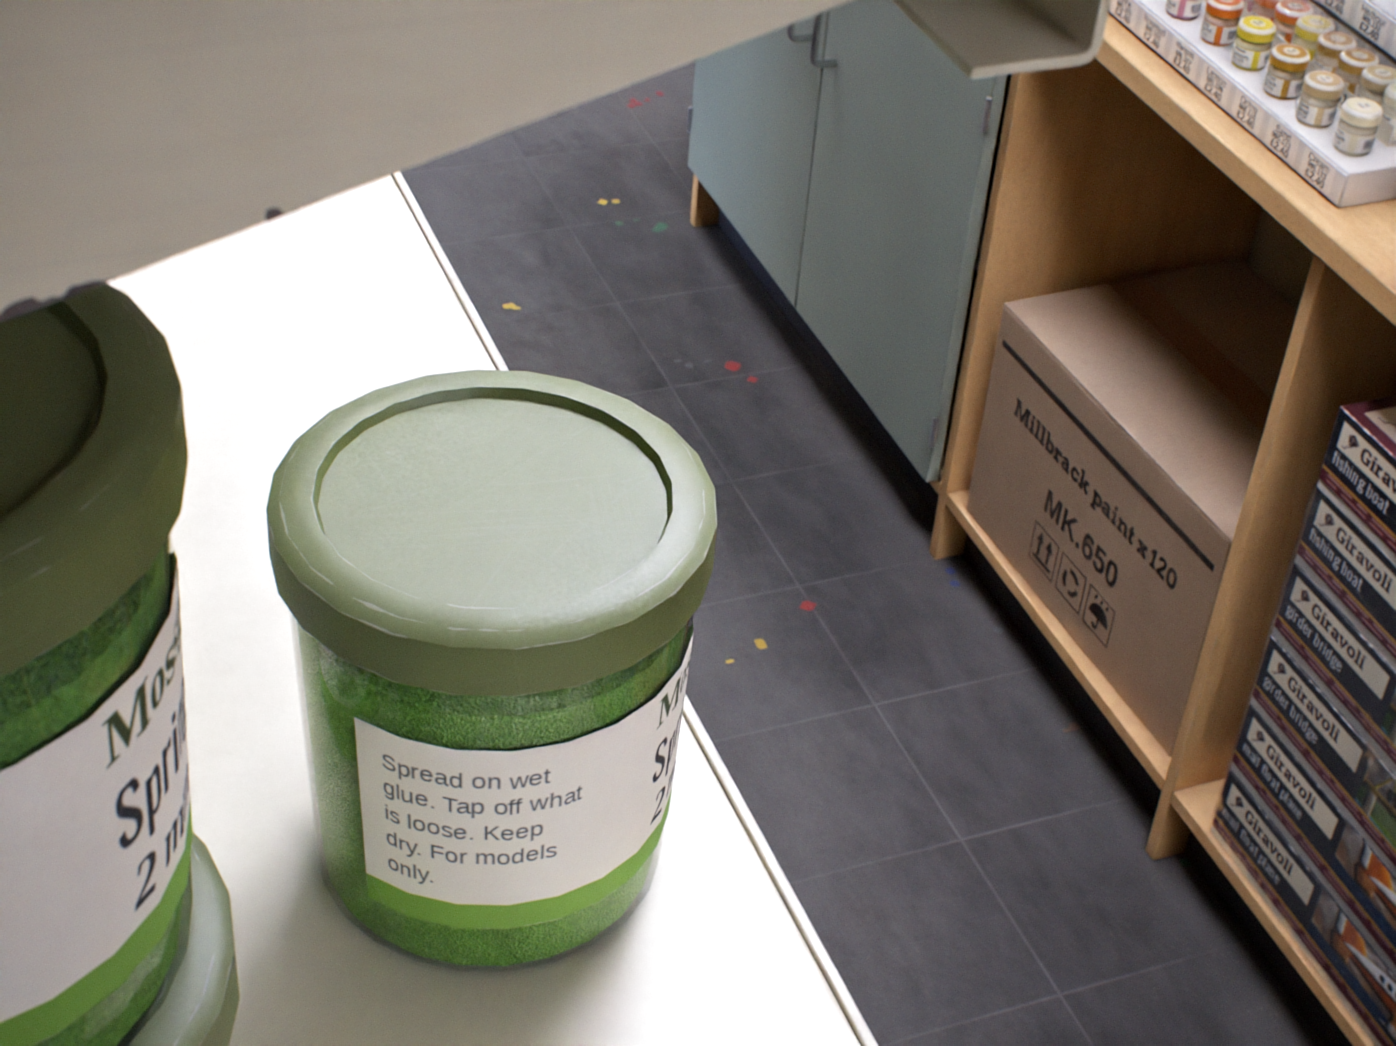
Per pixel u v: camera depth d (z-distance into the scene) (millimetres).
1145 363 2379
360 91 182
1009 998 2183
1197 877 2333
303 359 598
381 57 180
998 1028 2152
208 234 184
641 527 400
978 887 2299
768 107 2934
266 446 566
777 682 2533
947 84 2437
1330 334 1940
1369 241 1832
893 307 2673
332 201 667
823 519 2786
